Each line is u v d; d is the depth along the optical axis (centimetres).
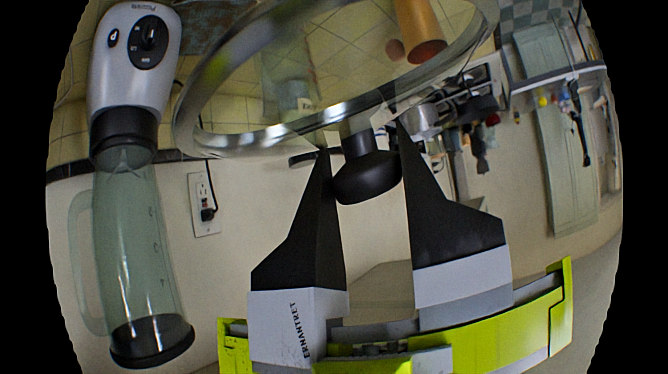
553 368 94.1
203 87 5.7
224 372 11.5
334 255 12.2
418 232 8.9
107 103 18.0
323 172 12.7
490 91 100.7
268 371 9.7
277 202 66.2
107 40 15.9
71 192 23.3
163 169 43.2
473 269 7.4
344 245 84.7
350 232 88.3
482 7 6.1
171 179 44.4
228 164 56.4
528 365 6.0
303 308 9.7
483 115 114.4
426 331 8.8
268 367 9.7
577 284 151.3
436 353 7.3
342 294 12.4
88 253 25.9
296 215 12.0
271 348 9.8
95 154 18.7
